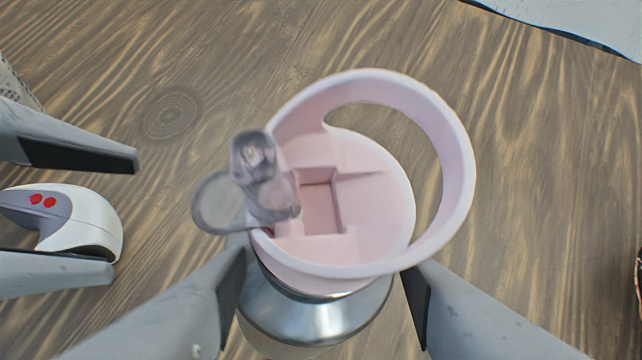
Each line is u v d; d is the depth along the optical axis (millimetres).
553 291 464
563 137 577
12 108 121
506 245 488
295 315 146
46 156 128
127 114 537
